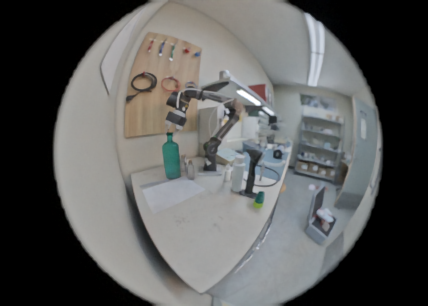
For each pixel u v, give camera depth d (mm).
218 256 148
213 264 126
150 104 486
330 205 912
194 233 211
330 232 378
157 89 489
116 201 169
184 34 433
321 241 395
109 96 184
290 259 433
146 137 529
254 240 186
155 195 341
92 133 88
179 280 163
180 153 745
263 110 1569
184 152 771
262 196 301
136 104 419
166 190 386
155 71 431
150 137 549
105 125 184
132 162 478
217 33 650
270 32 589
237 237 202
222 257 145
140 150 511
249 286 266
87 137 67
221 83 628
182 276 84
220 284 325
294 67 1290
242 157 376
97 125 114
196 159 800
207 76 764
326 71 751
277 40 716
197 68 650
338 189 1197
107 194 122
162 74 474
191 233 209
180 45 460
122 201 237
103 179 124
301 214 1032
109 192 139
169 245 159
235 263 127
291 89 2263
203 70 714
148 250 192
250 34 761
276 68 1608
